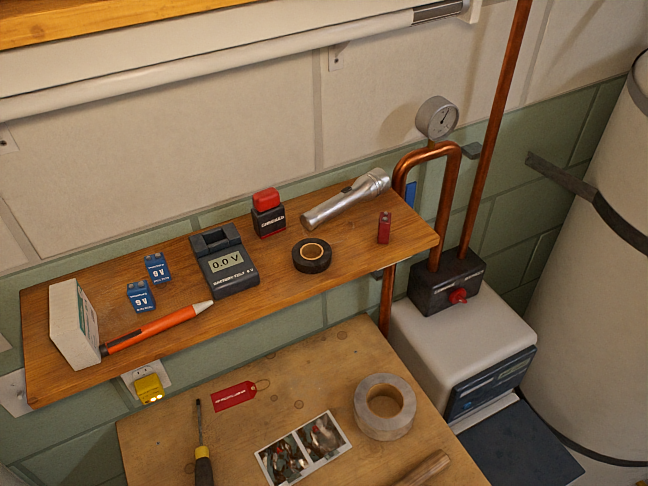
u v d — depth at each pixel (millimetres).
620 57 1011
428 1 477
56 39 320
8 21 301
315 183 838
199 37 399
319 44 478
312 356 1089
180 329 640
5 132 556
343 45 660
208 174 725
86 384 595
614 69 1028
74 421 938
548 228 1352
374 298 1159
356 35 491
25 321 656
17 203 620
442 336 1095
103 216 688
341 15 444
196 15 387
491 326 1111
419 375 1117
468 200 1083
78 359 585
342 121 780
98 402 936
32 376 595
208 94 646
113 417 986
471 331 1102
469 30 783
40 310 669
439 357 1056
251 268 679
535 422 1199
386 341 1113
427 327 1113
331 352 1095
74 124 591
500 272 1384
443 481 892
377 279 1051
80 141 607
